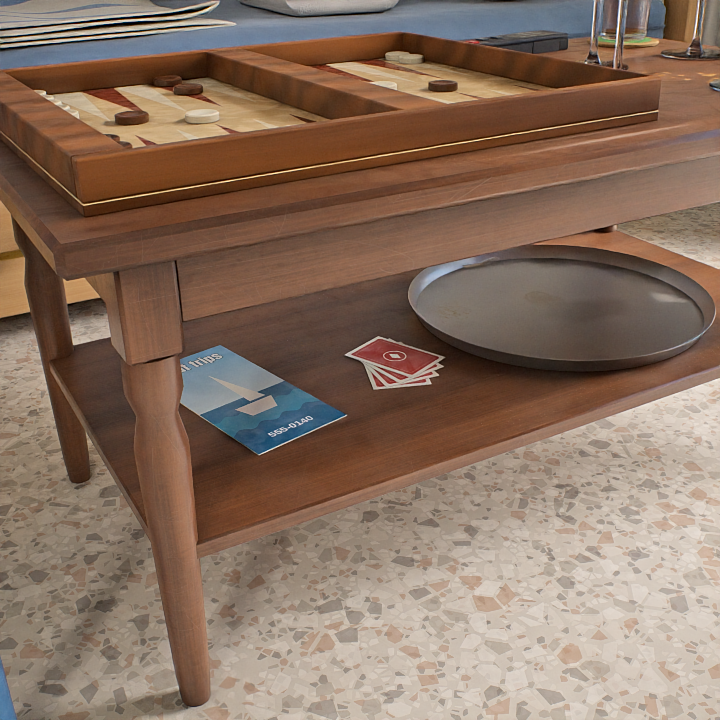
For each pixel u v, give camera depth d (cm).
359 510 99.0
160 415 62.4
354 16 160.2
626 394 87.9
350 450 79.8
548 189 72.2
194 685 73.6
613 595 86.0
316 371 93.5
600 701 74.6
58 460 109.1
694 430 112.5
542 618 83.5
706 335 99.5
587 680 76.6
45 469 107.4
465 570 89.7
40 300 93.8
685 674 77.0
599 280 113.7
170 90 88.8
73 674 78.3
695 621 82.7
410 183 60.5
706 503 98.9
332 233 63.9
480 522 96.6
